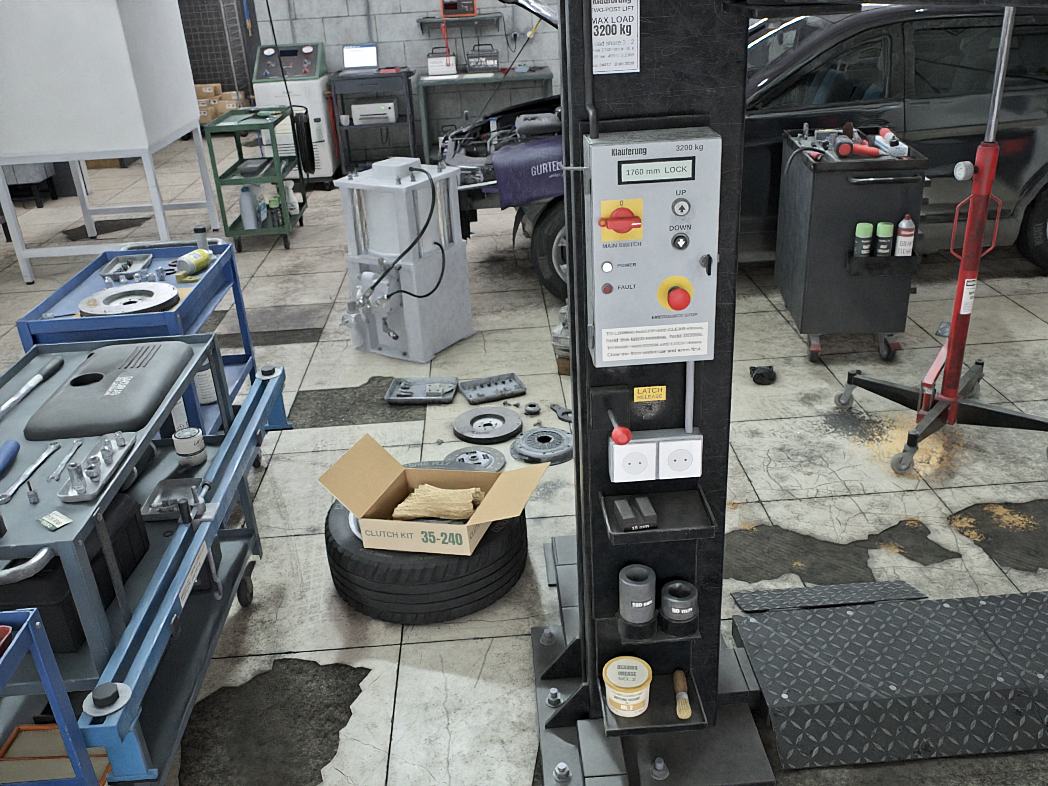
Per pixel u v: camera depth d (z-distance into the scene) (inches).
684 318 64.98
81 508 70.06
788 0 53.50
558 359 165.79
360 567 104.02
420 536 102.61
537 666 97.87
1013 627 96.89
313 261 239.56
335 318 199.98
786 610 101.28
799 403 151.86
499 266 227.43
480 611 107.83
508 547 107.44
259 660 102.16
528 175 184.12
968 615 98.95
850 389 147.08
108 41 209.91
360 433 150.33
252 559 119.75
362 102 311.09
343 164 310.90
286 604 110.91
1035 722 87.00
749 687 91.18
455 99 326.07
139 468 97.63
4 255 260.62
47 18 207.29
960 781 82.99
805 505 124.44
